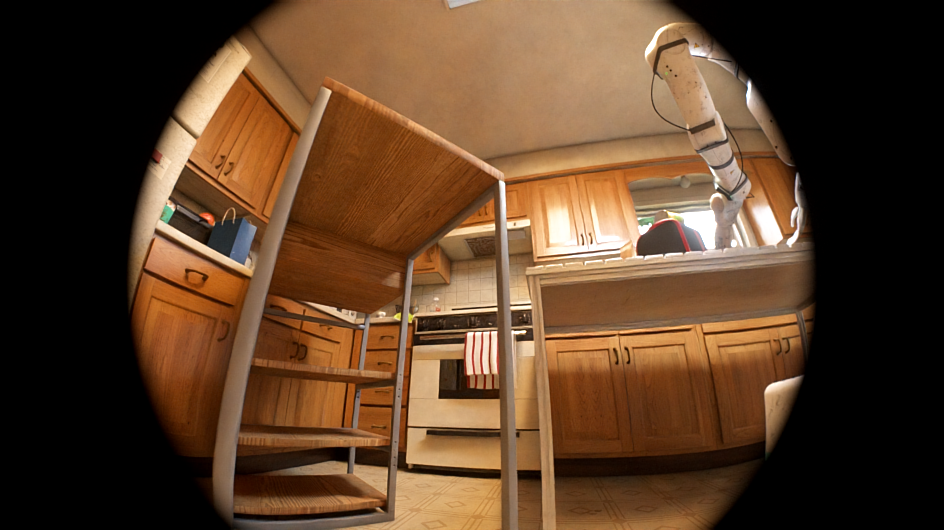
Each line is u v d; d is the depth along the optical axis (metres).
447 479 1.450
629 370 1.505
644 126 2.282
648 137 2.354
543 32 1.669
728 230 0.995
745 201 2.216
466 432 1.528
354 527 0.794
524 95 2.090
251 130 1.613
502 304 0.682
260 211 1.699
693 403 1.372
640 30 1.590
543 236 2.260
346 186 0.844
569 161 2.450
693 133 0.756
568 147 2.509
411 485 1.314
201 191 1.465
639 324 1.448
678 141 2.271
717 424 1.314
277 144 1.816
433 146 0.713
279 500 0.776
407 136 0.684
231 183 1.487
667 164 2.263
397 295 1.247
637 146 2.347
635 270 0.865
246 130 1.578
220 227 1.282
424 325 1.832
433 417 1.625
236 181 1.525
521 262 2.571
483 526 0.850
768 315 1.285
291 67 1.826
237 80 1.492
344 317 1.920
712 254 0.809
